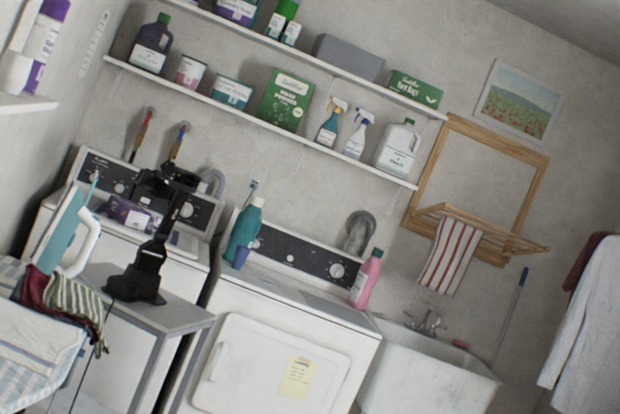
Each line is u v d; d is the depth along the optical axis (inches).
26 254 132.38
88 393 135.91
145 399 137.05
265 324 137.29
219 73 163.69
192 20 162.01
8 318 77.20
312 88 158.74
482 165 171.38
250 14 156.01
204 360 137.39
